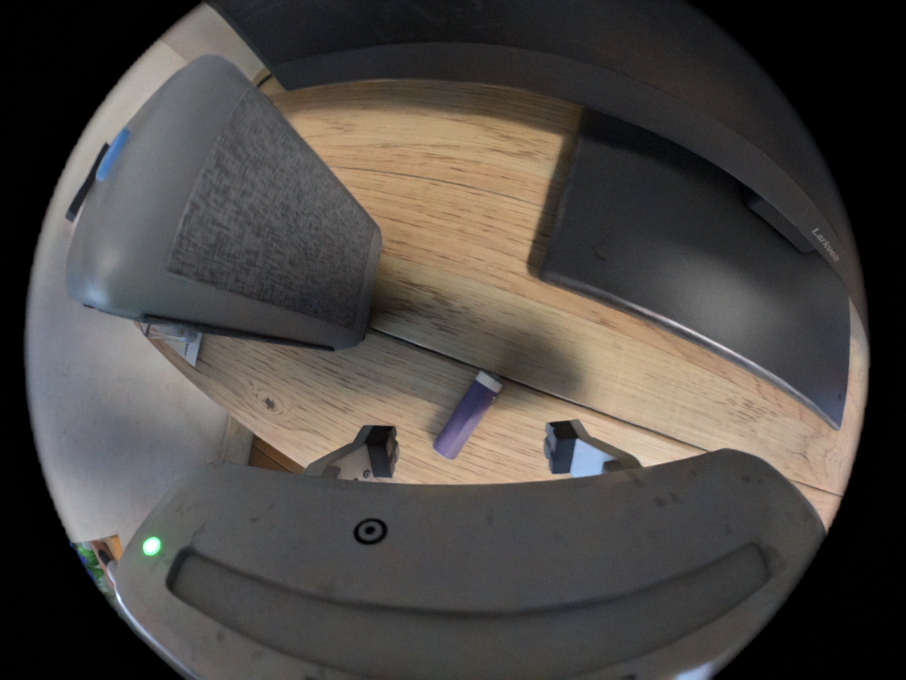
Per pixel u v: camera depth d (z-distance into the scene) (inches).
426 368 6.49
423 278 6.68
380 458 4.43
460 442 5.72
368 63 4.38
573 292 5.80
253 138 2.31
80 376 9.54
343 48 3.93
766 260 4.58
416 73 4.52
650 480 2.56
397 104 7.38
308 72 4.74
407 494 2.82
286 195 3.11
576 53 2.94
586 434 4.18
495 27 2.94
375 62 4.33
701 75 1.98
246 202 2.53
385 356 6.68
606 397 5.76
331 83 5.16
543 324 6.13
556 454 4.23
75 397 9.04
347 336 5.56
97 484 10.49
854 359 3.32
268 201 2.85
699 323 4.96
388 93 7.51
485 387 5.66
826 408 3.62
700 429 5.23
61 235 5.39
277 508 2.52
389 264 6.87
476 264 6.49
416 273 6.72
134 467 15.01
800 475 4.09
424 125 7.11
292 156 2.99
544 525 2.30
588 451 3.91
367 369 6.73
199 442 22.95
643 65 2.53
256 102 2.11
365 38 3.62
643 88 2.99
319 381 6.94
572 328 6.01
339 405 6.79
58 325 6.97
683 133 3.38
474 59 3.82
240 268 2.68
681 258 5.13
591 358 5.89
